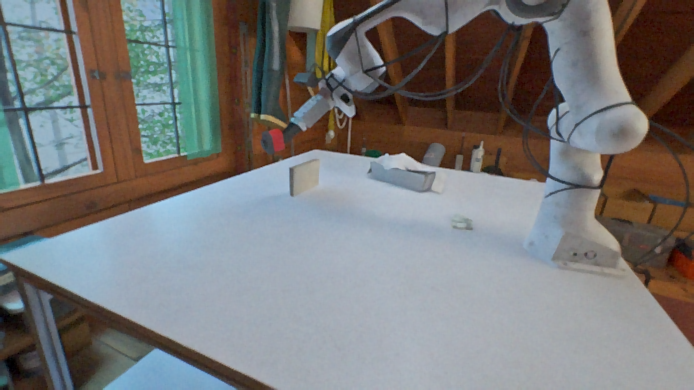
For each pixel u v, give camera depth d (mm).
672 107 2417
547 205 801
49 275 638
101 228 837
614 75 662
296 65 2776
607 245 752
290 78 2727
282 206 1051
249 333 522
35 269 654
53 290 659
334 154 1847
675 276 2125
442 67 2708
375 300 620
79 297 590
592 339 552
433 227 958
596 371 488
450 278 706
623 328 583
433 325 563
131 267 679
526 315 602
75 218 1413
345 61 812
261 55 1834
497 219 1046
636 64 2156
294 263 729
